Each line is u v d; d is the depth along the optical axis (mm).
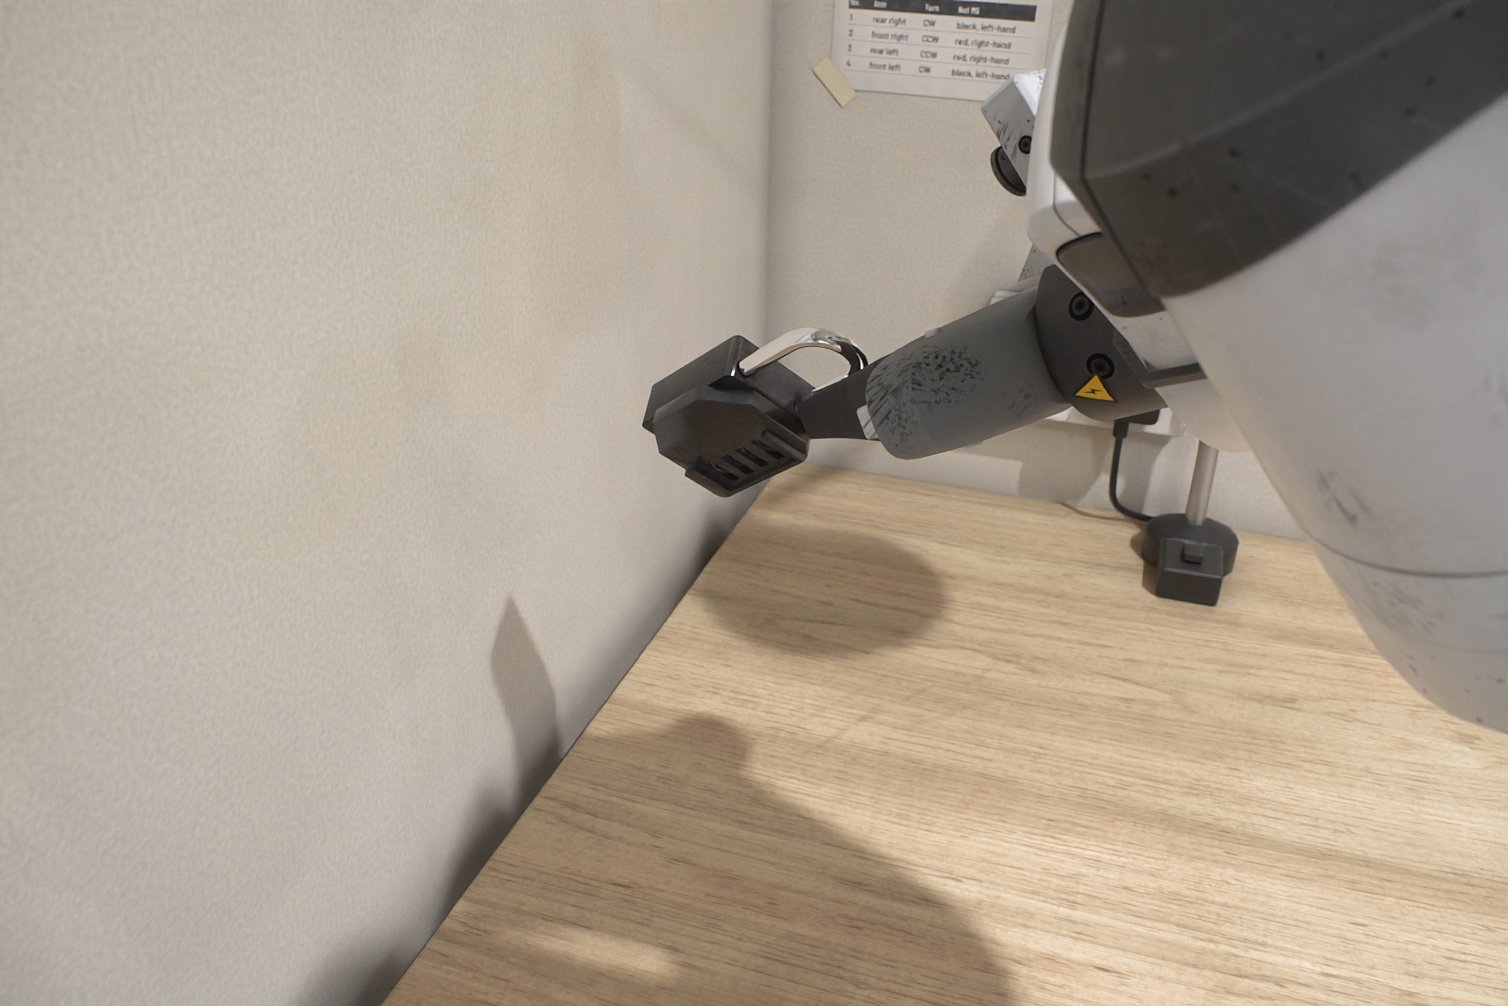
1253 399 202
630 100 658
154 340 363
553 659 680
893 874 589
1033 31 812
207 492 396
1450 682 221
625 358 709
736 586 828
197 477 390
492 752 625
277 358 418
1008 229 874
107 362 348
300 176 414
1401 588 210
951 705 711
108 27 329
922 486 971
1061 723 698
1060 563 864
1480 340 168
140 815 390
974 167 863
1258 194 165
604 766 657
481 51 509
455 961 536
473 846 622
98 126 332
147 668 382
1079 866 595
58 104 318
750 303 921
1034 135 291
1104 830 619
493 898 570
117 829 381
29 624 336
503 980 528
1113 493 898
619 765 658
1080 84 187
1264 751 678
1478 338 168
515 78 539
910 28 836
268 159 398
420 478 518
